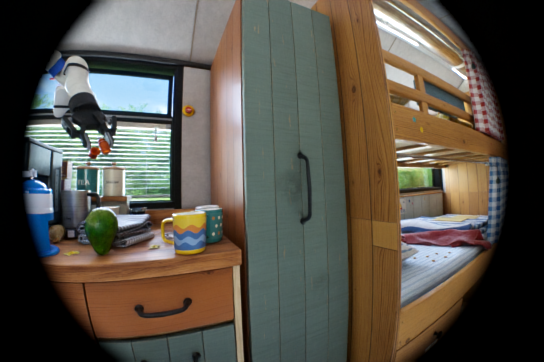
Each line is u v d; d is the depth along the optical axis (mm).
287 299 585
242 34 613
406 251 809
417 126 654
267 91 620
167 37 966
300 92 669
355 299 690
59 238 537
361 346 644
